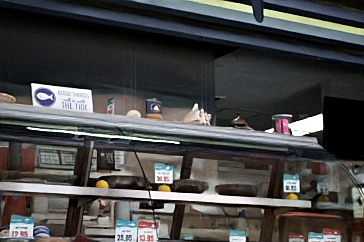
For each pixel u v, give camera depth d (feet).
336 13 18.215
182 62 22.358
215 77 24.802
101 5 18.185
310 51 21.106
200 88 22.497
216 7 18.176
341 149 24.149
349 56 21.782
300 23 19.362
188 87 22.300
